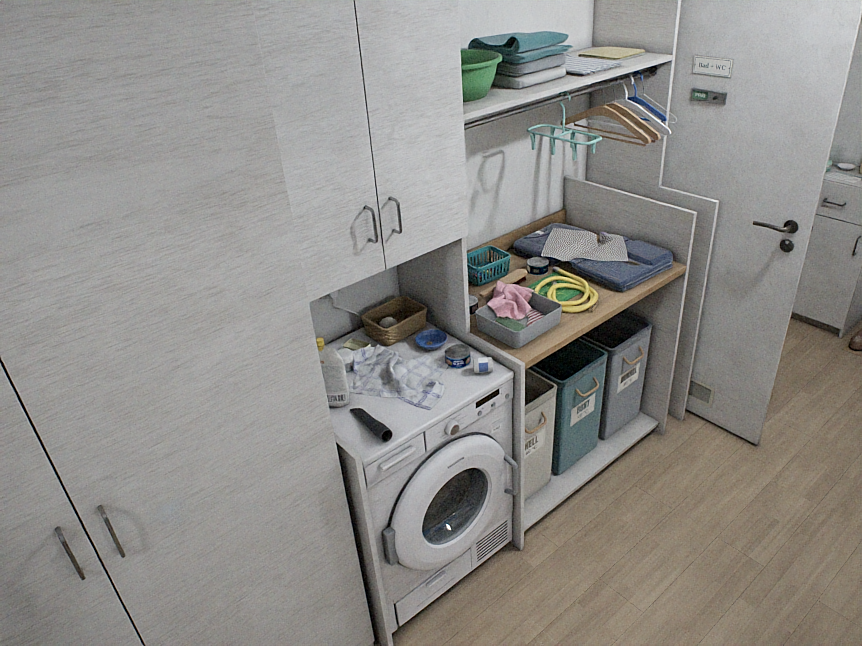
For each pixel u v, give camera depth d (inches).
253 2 54.11
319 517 70.37
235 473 60.86
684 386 118.20
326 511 70.74
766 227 95.74
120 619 58.31
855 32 79.61
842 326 138.79
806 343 140.02
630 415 117.65
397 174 70.34
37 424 47.40
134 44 42.63
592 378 103.16
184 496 58.07
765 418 120.77
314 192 64.52
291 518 67.69
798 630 85.18
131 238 47.05
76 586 54.22
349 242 69.48
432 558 83.64
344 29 60.28
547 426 99.67
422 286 92.54
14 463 47.30
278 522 66.70
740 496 105.37
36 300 44.37
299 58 58.50
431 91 69.27
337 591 76.93
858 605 87.50
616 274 96.67
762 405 110.46
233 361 56.36
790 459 111.50
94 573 54.90
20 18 38.16
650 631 86.71
